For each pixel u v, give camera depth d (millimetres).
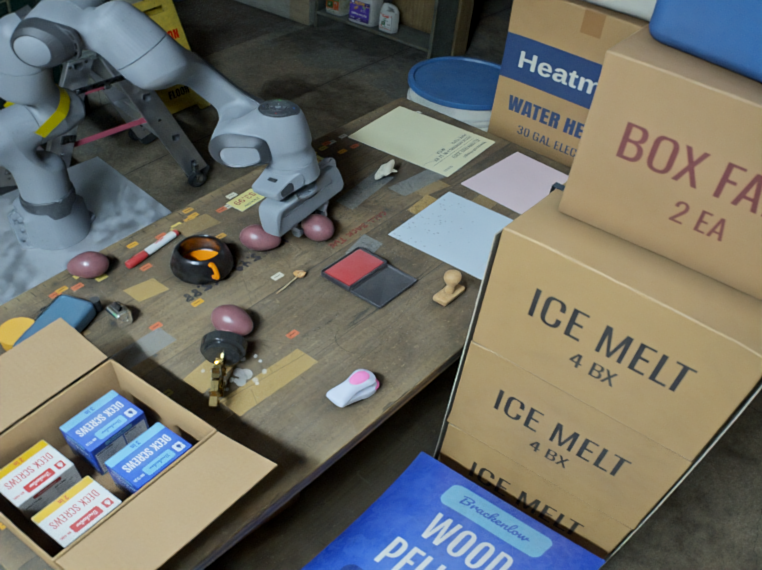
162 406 1122
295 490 1146
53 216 1584
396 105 2001
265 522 1737
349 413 1243
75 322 1300
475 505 1352
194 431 1108
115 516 932
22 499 977
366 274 1481
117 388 1184
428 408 2039
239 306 1409
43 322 1289
